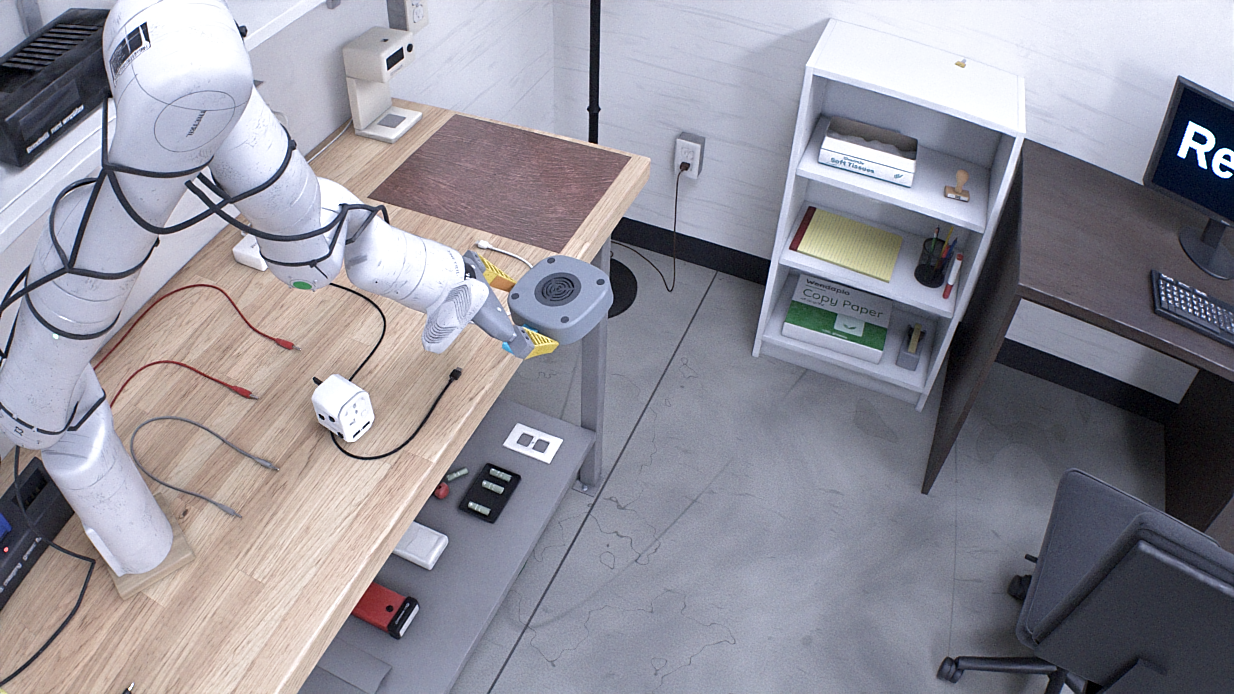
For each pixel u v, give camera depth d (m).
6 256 0.970
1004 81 1.770
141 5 0.453
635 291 2.573
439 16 1.783
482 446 1.927
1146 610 1.023
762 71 2.138
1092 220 1.674
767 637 1.830
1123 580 1.018
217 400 1.123
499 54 2.093
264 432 1.086
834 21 1.929
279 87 1.399
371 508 1.009
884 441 2.198
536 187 1.438
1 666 0.825
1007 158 1.701
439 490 1.810
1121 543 1.019
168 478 1.033
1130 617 1.055
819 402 2.294
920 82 1.732
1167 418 2.179
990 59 1.815
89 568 0.935
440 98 1.910
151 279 1.265
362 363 1.164
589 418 1.933
